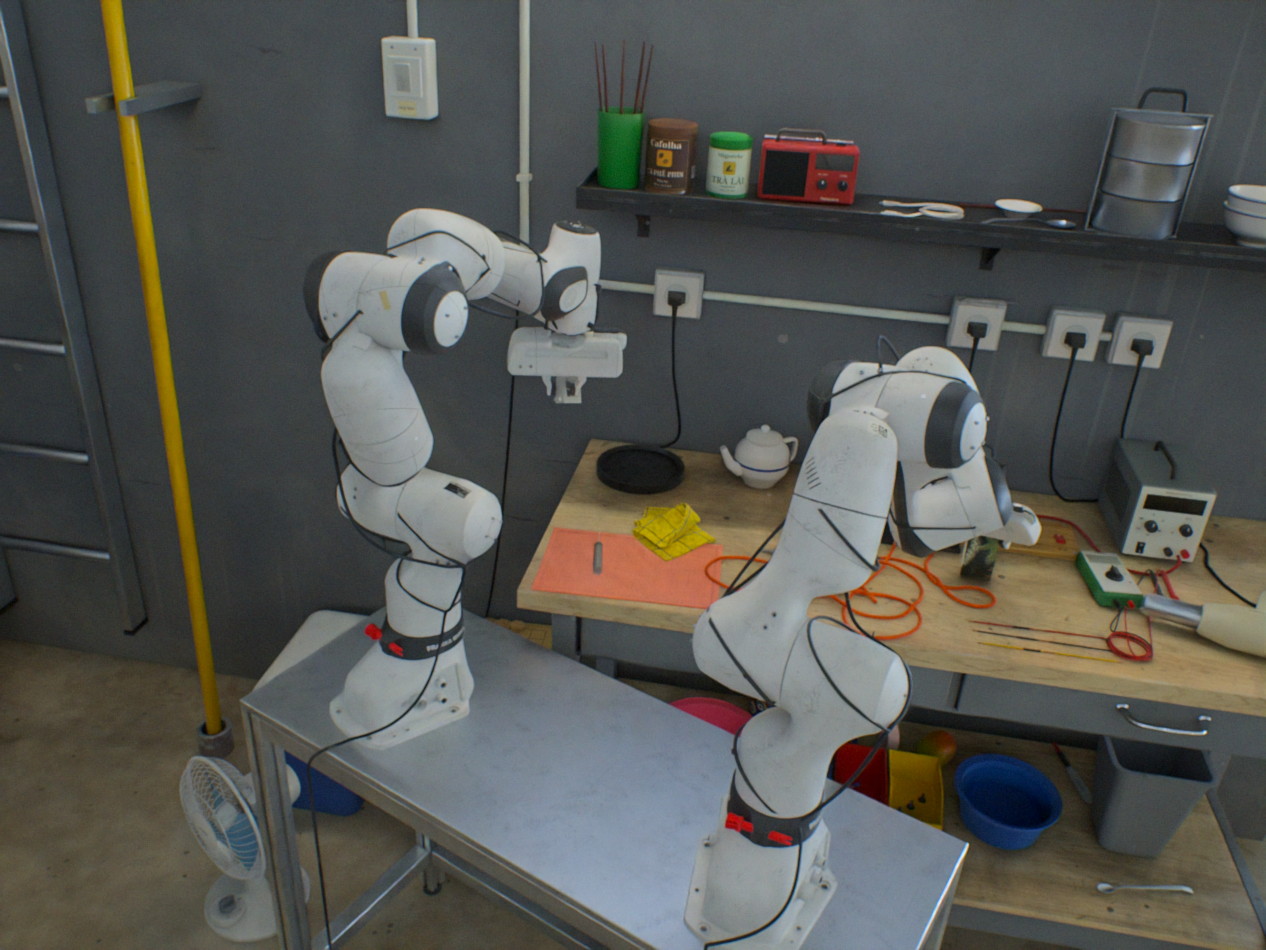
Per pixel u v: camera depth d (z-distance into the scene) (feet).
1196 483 6.227
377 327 4.195
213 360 7.813
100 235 7.504
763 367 7.080
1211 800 7.452
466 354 7.425
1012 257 6.470
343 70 6.667
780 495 6.898
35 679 9.092
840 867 4.566
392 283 4.155
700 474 7.104
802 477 3.971
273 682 5.457
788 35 6.122
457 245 4.434
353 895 7.281
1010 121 6.123
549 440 7.623
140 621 8.996
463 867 6.980
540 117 6.585
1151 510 6.234
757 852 4.205
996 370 6.810
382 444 4.392
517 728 5.241
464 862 7.017
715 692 8.148
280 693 5.384
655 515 6.563
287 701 5.333
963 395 3.955
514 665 5.676
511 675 5.601
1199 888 6.684
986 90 6.071
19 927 6.929
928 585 6.035
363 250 7.203
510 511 7.960
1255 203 5.575
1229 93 5.862
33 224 7.386
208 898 7.139
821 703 3.853
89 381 7.944
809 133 6.023
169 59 6.833
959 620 5.743
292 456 8.081
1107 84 5.948
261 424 7.997
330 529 8.335
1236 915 6.512
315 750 5.086
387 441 4.389
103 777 8.131
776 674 3.908
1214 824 7.178
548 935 6.670
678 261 6.850
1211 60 5.805
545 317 5.415
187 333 7.747
